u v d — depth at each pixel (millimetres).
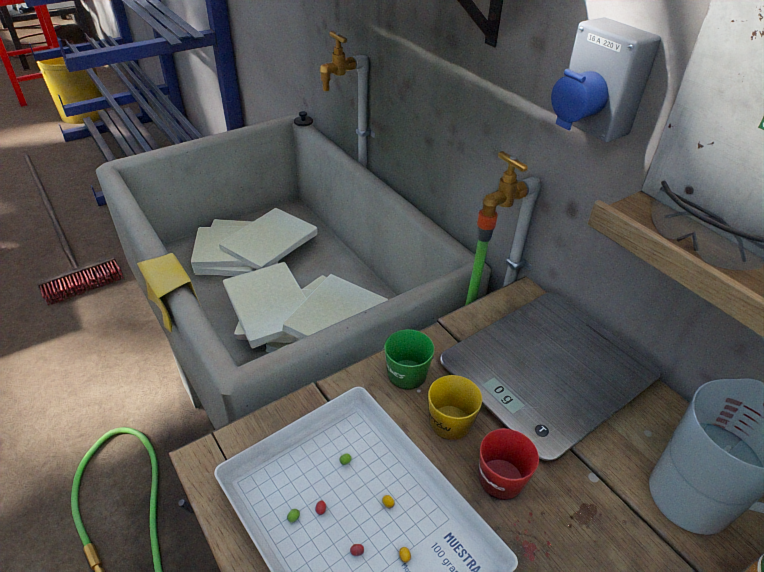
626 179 777
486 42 896
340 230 1493
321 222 1576
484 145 996
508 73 887
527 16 815
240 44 1780
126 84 2473
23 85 3710
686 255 600
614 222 662
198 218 1505
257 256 1366
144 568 1433
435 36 999
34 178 2790
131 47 1651
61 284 2173
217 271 1386
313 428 740
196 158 1403
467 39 935
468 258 1074
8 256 2362
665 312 802
